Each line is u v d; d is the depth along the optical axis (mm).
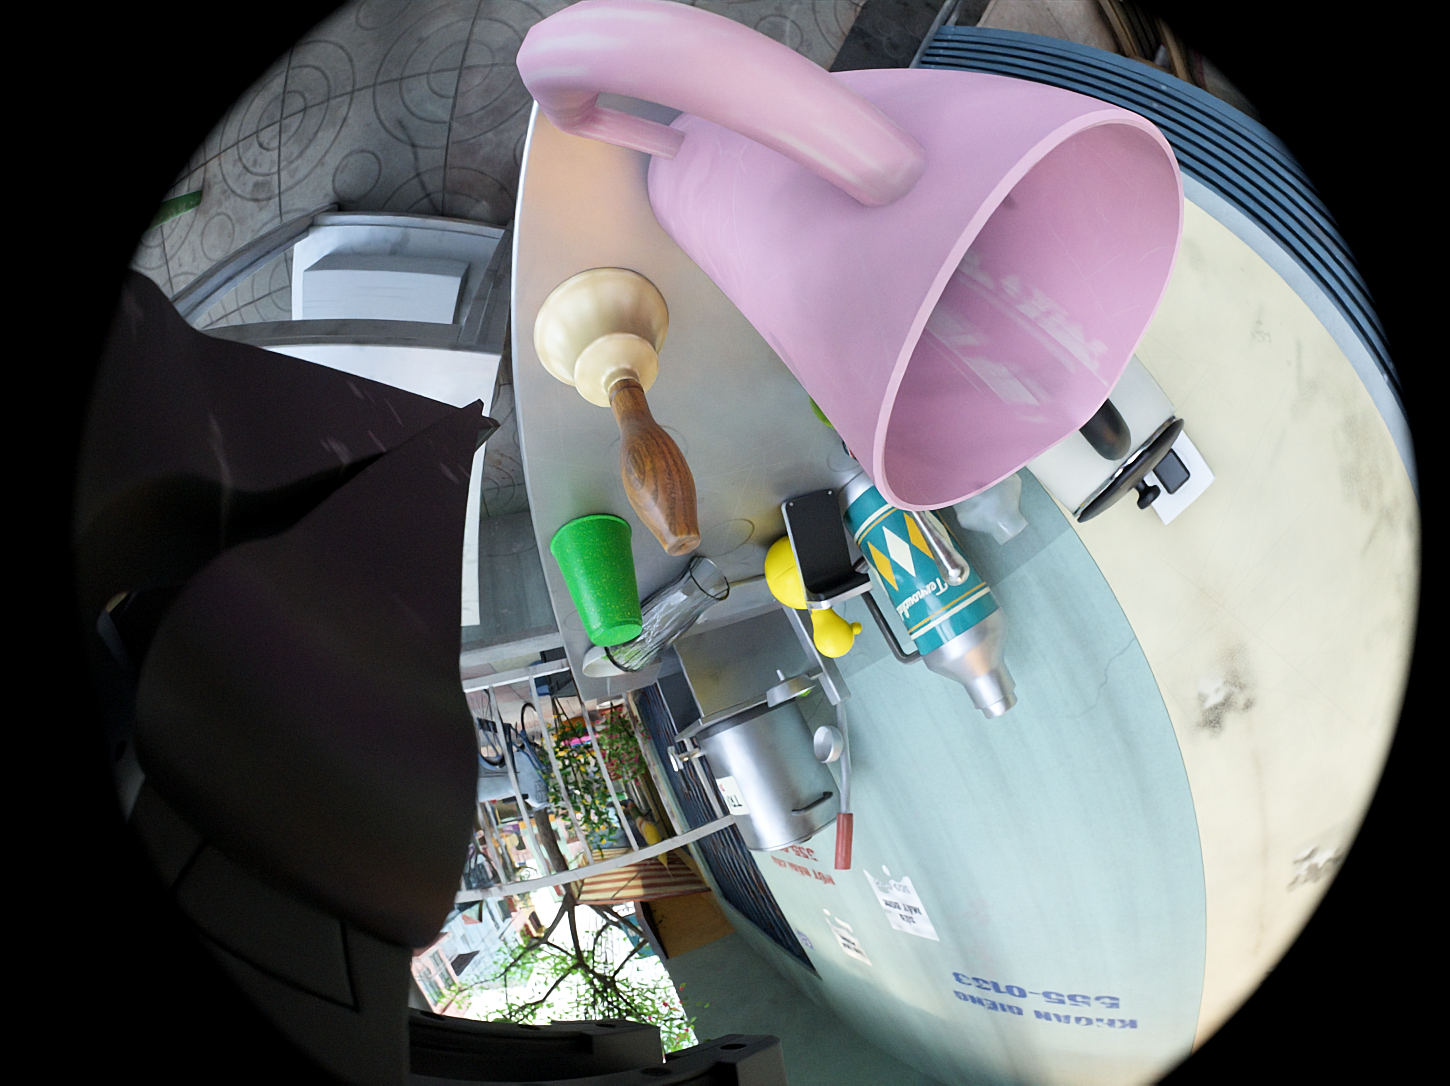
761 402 303
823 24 246
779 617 850
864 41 285
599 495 316
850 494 483
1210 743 174
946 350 131
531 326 170
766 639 808
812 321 61
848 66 356
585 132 69
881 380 51
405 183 294
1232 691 160
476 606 488
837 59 338
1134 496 283
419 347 189
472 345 221
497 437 949
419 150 254
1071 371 102
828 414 82
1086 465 169
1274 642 113
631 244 155
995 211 84
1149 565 274
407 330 191
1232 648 168
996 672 371
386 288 332
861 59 335
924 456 116
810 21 239
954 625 382
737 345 244
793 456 387
